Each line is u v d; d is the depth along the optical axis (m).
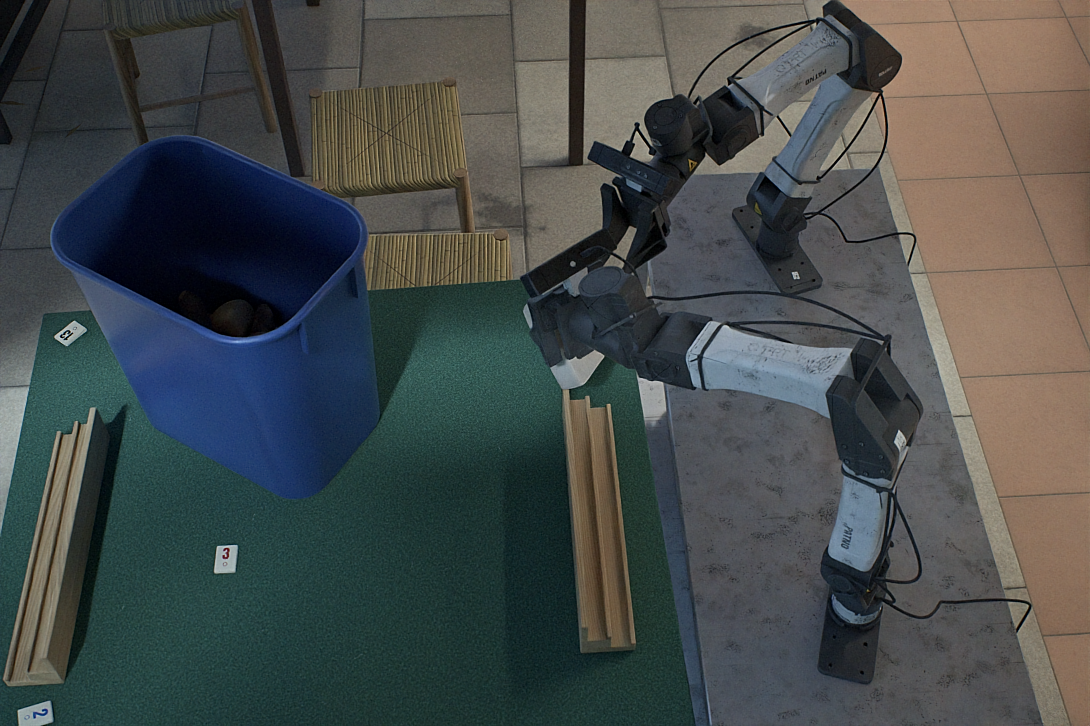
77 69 3.364
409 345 1.974
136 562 1.740
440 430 1.876
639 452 1.854
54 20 3.490
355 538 1.764
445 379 1.934
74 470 1.790
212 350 1.536
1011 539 2.507
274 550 1.752
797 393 1.412
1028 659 2.352
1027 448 2.639
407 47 3.426
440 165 2.625
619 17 3.509
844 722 1.606
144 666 1.647
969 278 2.927
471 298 2.033
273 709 1.612
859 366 1.394
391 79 3.345
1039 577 2.456
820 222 2.140
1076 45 3.444
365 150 2.652
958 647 1.669
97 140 3.197
